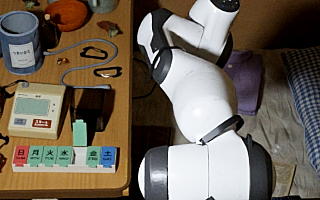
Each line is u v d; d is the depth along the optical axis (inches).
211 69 58.07
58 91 84.33
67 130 84.17
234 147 54.09
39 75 90.17
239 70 109.49
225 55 66.88
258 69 109.98
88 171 79.95
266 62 113.64
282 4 115.12
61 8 96.64
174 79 59.13
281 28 117.85
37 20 88.25
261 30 118.05
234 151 53.86
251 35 118.62
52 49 93.27
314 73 105.44
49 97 83.95
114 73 90.29
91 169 79.75
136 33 118.16
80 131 80.61
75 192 78.24
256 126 105.01
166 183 53.17
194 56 60.45
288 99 108.41
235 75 108.80
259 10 115.75
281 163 99.78
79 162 80.91
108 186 78.82
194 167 53.21
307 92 103.55
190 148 54.24
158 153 54.07
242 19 116.74
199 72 57.54
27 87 84.80
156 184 53.30
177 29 65.87
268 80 110.88
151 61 62.45
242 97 105.86
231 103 55.33
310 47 110.16
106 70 90.65
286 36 118.80
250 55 111.48
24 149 80.75
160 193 53.39
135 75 112.07
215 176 53.04
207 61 60.06
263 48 120.20
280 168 99.21
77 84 89.08
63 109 84.46
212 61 66.31
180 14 116.06
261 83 110.55
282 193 96.44
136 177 93.96
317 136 98.34
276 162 99.90
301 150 102.00
